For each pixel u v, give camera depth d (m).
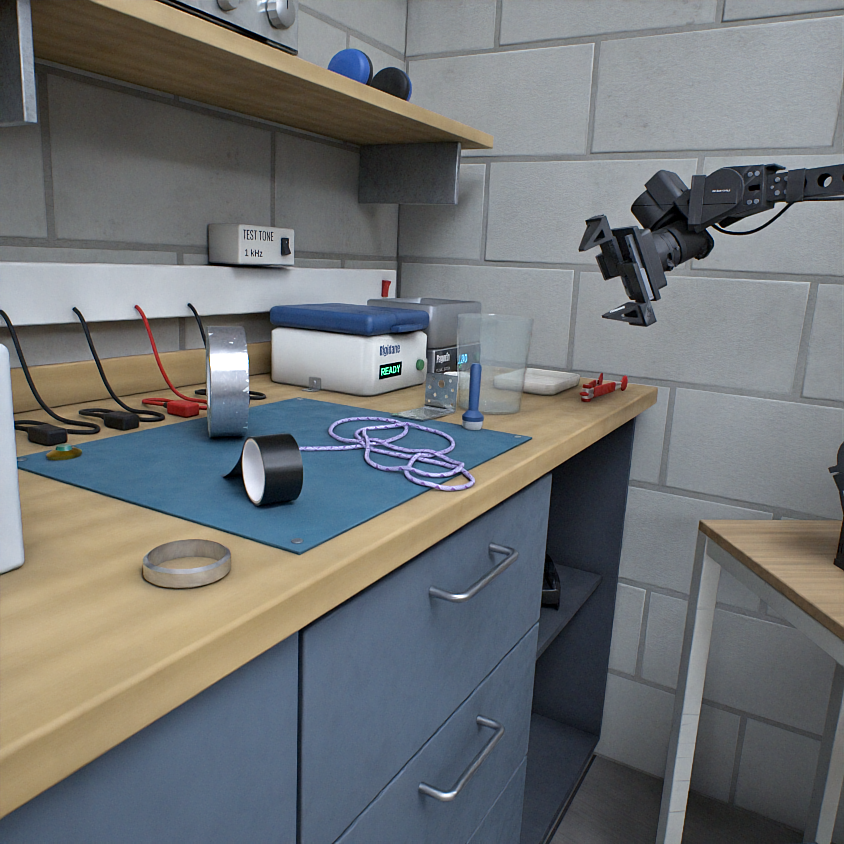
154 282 1.091
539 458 0.897
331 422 0.992
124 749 0.409
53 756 0.352
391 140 1.469
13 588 0.483
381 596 0.637
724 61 1.343
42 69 0.953
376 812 0.690
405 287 1.767
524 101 1.544
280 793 0.548
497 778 0.985
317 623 0.560
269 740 0.526
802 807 1.490
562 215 1.543
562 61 1.491
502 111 1.572
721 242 1.395
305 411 1.054
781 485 1.412
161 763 0.436
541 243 1.575
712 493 1.480
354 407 1.098
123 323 1.116
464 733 0.856
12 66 0.699
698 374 1.456
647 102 1.421
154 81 1.044
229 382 0.819
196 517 0.618
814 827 1.198
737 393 1.426
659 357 1.489
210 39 0.843
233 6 0.864
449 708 0.806
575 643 1.603
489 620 0.872
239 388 0.823
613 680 1.658
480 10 1.560
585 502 1.538
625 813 1.533
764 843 1.470
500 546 0.831
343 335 1.201
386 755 0.690
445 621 0.762
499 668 0.927
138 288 1.068
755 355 1.398
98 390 1.071
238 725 0.493
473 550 0.799
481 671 0.874
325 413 1.047
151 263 1.144
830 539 1.017
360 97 1.102
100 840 0.404
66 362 1.032
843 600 0.826
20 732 0.342
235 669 0.460
